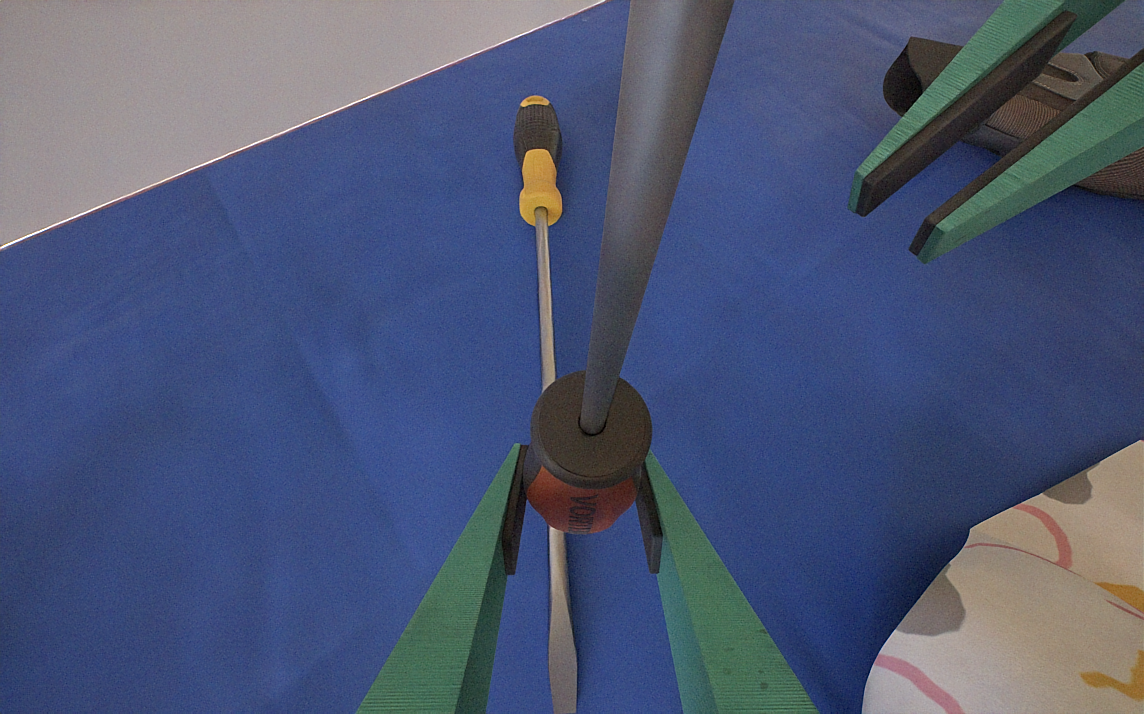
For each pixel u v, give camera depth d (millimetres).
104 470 193
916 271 231
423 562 167
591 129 311
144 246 267
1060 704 90
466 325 225
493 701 144
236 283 248
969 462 178
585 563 165
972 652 101
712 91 329
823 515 170
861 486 175
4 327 238
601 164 289
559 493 72
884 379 199
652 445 188
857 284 228
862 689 142
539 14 388
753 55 354
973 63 60
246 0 267
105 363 223
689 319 221
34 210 270
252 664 153
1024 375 197
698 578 67
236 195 289
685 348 212
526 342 218
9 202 261
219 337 228
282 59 297
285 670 151
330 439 196
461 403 202
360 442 194
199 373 217
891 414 190
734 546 166
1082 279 223
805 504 172
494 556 73
